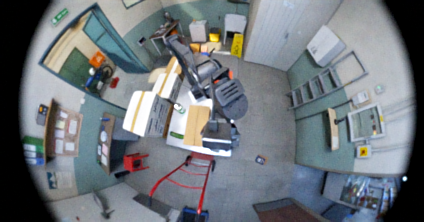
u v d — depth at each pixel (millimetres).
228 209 1087
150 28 1442
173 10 1551
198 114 651
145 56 1692
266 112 1686
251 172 1335
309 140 1132
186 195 1179
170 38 330
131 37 1064
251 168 1359
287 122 1616
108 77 1973
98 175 514
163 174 1292
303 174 1217
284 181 1222
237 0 1192
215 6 1511
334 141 543
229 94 147
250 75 1966
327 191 718
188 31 2351
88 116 555
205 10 1640
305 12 535
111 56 1244
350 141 340
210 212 1061
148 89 1857
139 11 857
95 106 694
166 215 780
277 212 742
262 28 1182
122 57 1345
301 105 1351
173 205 1074
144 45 1457
